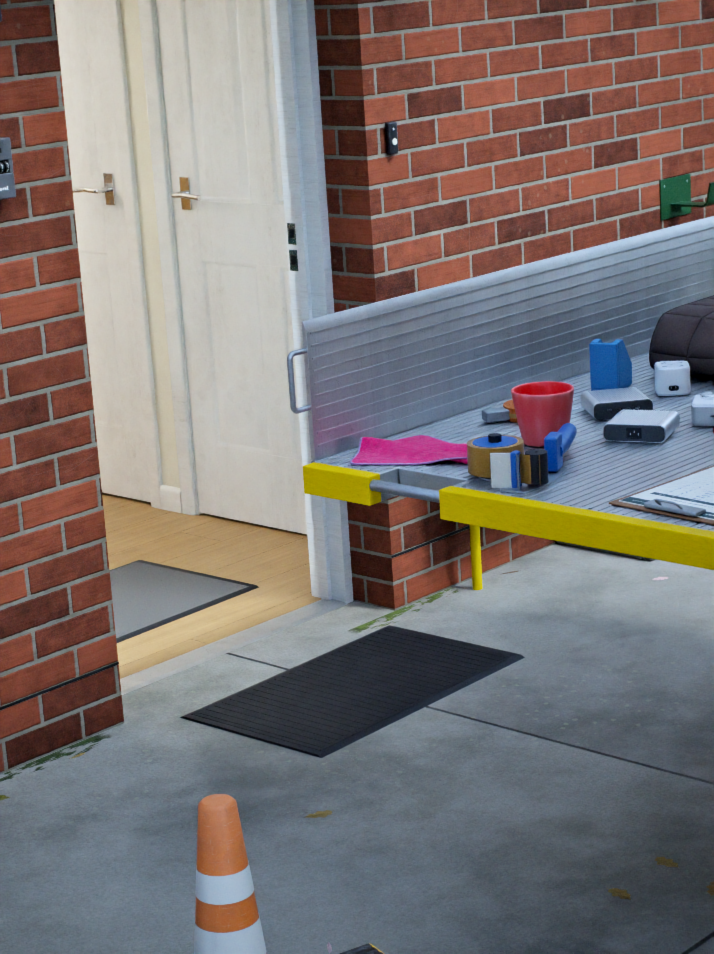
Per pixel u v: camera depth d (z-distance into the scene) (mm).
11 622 4574
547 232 5809
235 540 6265
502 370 3946
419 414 3781
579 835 4117
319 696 4932
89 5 6366
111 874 4078
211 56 6060
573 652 5134
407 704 4846
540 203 5769
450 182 5475
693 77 6238
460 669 5047
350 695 4925
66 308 4575
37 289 4508
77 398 4631
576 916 3786
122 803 4410
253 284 6166
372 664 5122
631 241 4207
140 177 6385
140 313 6511
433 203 5436
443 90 5408
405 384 3744
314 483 3550
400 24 5254
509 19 5568
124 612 5643
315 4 5227
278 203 6011
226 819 3232
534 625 5347
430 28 5340
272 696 4951
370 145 5230
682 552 3052
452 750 4578
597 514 3162
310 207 5363
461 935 3743
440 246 5479
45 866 4132
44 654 4655
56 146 4497
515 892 3894
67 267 4562
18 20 4379
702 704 4748
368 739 4670
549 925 3759
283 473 6257
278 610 5595
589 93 5870
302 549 6130
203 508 6545
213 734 4757
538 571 5784
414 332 3744
